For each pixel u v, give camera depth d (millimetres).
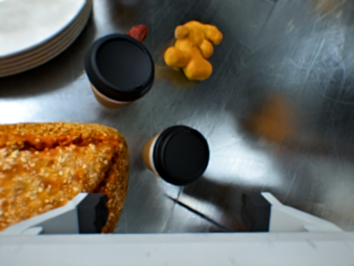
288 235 58
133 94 177
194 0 348
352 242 55
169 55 272
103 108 264
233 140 269
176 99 315
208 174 271
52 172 164
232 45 380
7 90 219
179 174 192
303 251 51
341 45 209
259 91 288
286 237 57
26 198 152
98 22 270
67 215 85
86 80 257
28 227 72
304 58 247
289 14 358
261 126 238
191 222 240
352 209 121
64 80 246
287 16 360
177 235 58
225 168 248
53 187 162
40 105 232
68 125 204
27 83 228
